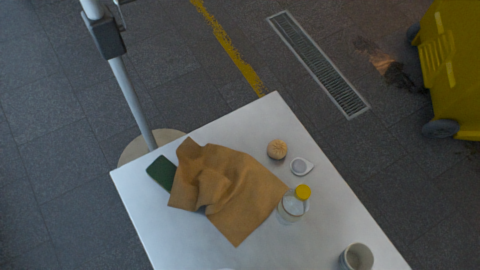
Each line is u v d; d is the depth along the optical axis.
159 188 0.937
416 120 2.253
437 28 2.125
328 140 2.144
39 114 2.093
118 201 1.890
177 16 2.518
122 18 0.961
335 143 2.138
